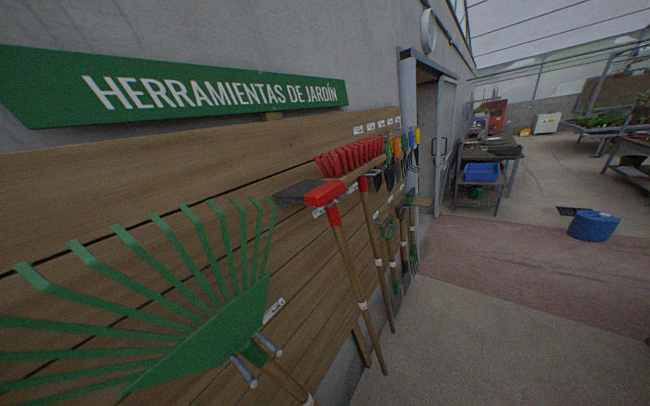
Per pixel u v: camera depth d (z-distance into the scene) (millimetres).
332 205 382
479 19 3867
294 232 527
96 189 241
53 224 219
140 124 297
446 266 1924
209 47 356
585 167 3500
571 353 1154
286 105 469
